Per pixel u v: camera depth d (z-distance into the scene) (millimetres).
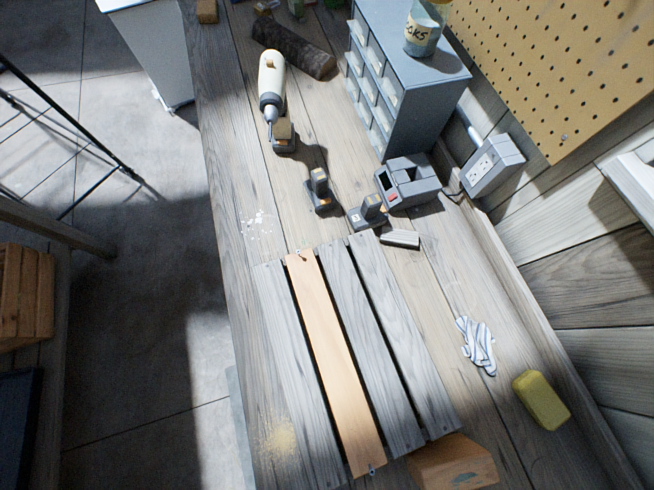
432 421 402
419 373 427
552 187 439
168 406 1199
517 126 469
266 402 464
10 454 937
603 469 444
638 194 316
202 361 1273
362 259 496
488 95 511
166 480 1100
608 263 387
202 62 784
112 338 1296
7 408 990
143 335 1306
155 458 1125
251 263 558
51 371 1042
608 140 349
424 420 402
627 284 371
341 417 400
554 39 358
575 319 459
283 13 890
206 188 1636
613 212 365
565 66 354
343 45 839
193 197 1608
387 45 511
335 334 444
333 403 406
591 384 462
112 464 1112
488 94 510
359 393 413
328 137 695
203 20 842
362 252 501
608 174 340
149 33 1438
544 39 370
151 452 1133
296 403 404
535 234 491
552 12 352
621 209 355
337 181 644
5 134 1730
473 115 560
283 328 444
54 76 1943
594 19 313
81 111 1828
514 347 515
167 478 1103
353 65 693
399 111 513
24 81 1029
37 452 945
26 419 933
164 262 1449
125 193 1601
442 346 510
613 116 320
